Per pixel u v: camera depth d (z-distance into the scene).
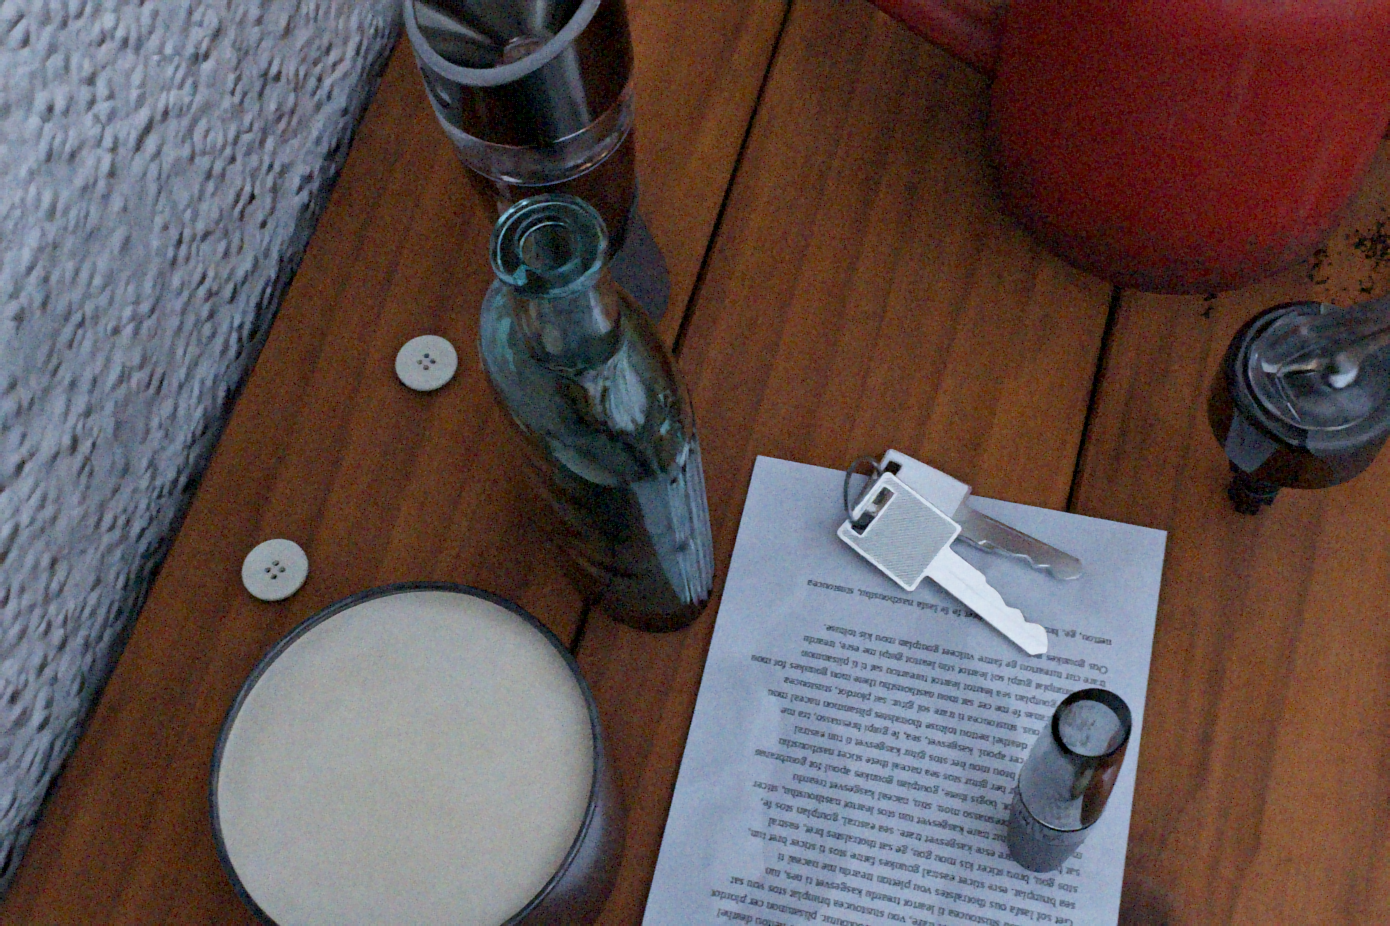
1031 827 0.442
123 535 0.550
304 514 0.548
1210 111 0.487
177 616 0.535
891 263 0.577
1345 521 0.528
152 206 0.520
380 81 0.624
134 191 0.510
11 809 0.523
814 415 0.553
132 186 0.508
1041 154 0.544
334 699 0.459
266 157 0.585
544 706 0.455
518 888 0.434
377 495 0.549
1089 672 0.510
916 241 0.580
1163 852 0.487
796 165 0.596
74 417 0.504
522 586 0.533
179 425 0.567
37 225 0.465
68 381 0.497
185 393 0.567
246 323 0.597
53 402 0.491
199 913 0.495
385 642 0.465
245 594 0.537
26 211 0.459
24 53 0.444
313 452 0.557
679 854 0.493
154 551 0.572
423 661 0.462
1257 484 0.507
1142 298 0.565
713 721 0.509
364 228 0.594
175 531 0.582
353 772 0.450
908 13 0.561
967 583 0.517
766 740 0.506
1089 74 0.499
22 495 0.488
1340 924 0.477
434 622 0.467
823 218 0.586
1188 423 0.545
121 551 0.552
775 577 0.528
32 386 0.479
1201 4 0.460
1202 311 0.562
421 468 0.553
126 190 0.505
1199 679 0.509
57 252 0.476
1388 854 0.484
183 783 0.512
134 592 0.566
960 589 0.518
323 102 0.618
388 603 0.470
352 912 0.434
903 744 0.503
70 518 0.515
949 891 0.484
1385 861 0.483
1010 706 0.506
